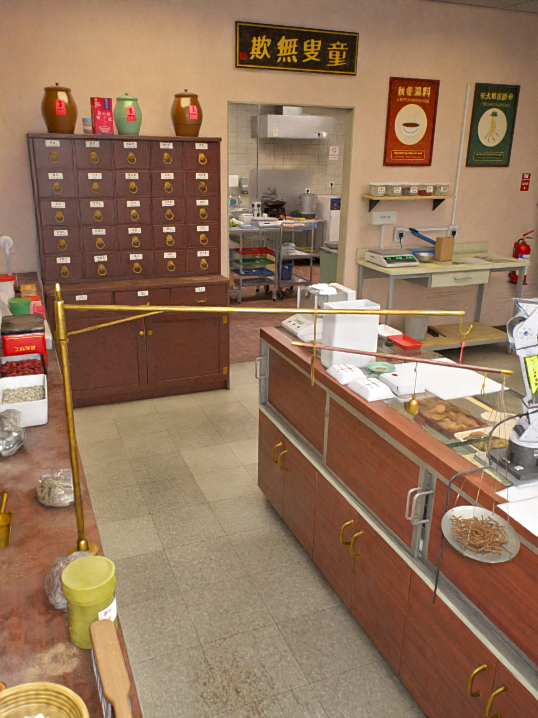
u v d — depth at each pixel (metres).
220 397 4.529
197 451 3.722
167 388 4.511
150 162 4.119
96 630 1.063
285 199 9.646
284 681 2.129
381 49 4.788
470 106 5.246
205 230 4.405
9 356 2.389
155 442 3.825
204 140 4.182
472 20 5.000
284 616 2.425
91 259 4.171
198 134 4.277
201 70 4.338
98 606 1.082
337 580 2.414
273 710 2.019
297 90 4.641
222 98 4.453
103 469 3.496
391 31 4.772
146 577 2.629
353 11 4.611
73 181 3.973
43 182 3.908
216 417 4.194
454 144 5.305
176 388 4.538
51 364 2.524
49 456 1.782
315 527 2.558
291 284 7.436
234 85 4.456
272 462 2.953
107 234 4.159
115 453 3.680
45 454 1.793
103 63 4.092
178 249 4.377
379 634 2.142
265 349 2.939
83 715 0.942
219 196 4.366
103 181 4.042
